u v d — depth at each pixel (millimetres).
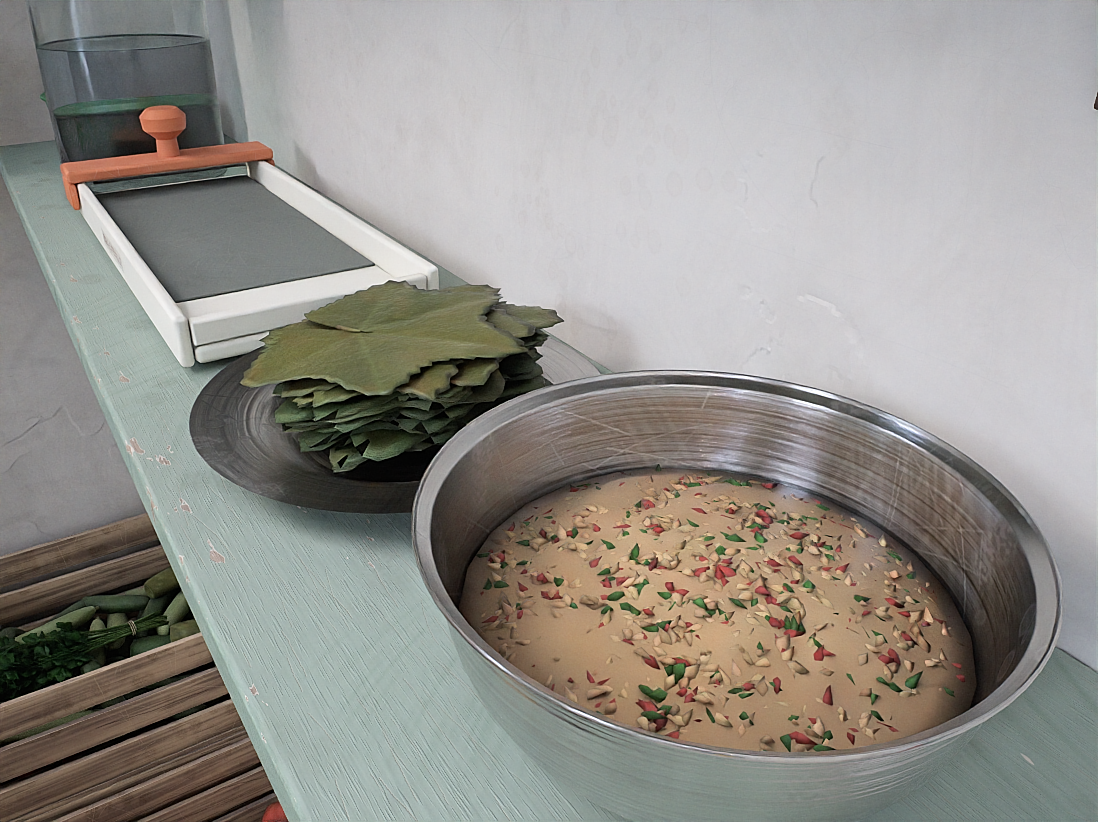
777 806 177
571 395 293
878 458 281
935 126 286
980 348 293
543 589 244
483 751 252
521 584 247
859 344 335
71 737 1003
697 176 385
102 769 1046
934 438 267
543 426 289
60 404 1165
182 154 718
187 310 496
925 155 292
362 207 718
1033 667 184
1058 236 261
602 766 183
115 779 1062
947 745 180
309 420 363
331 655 284
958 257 291
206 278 536
